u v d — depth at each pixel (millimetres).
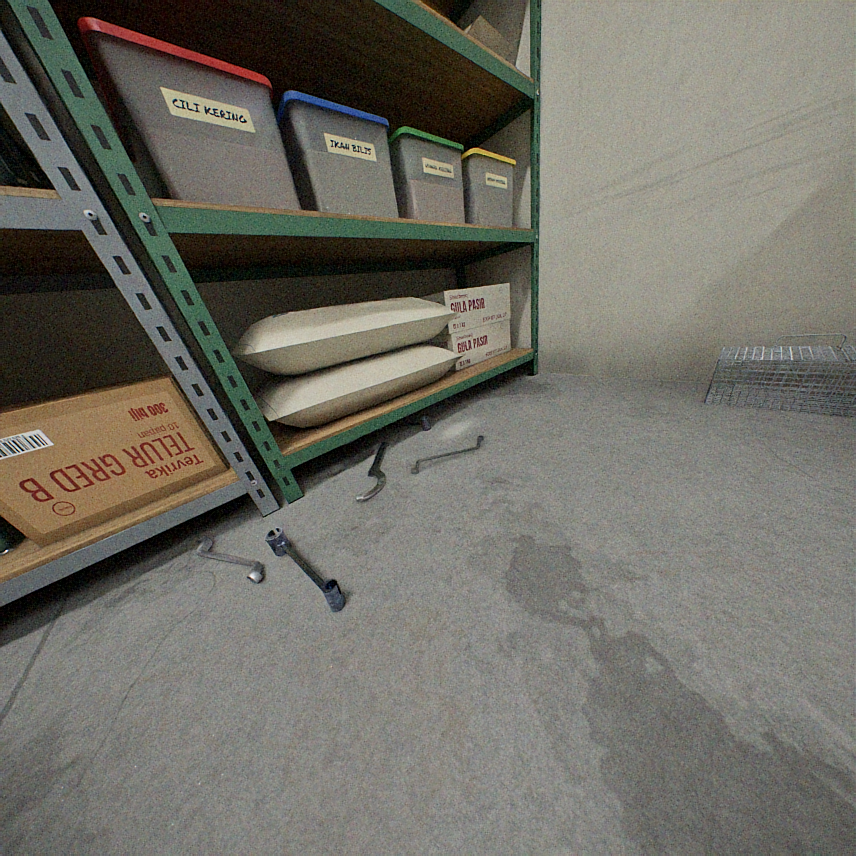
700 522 410
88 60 560
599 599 335
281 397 637
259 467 848
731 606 305
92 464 452
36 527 426
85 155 593
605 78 766
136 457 486
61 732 301
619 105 768
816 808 188
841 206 593
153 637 386
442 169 749
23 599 496
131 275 396
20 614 464
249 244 622
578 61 791
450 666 297
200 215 431
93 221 364
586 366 1134
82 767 271
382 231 633
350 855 201
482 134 1035
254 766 252
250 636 364
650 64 700
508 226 985
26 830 239
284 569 459
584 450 638
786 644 268
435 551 442
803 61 559
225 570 479
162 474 516
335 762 246
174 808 236
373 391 763
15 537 456
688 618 302
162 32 538
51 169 335
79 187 351
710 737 224
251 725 279
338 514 571
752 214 681
